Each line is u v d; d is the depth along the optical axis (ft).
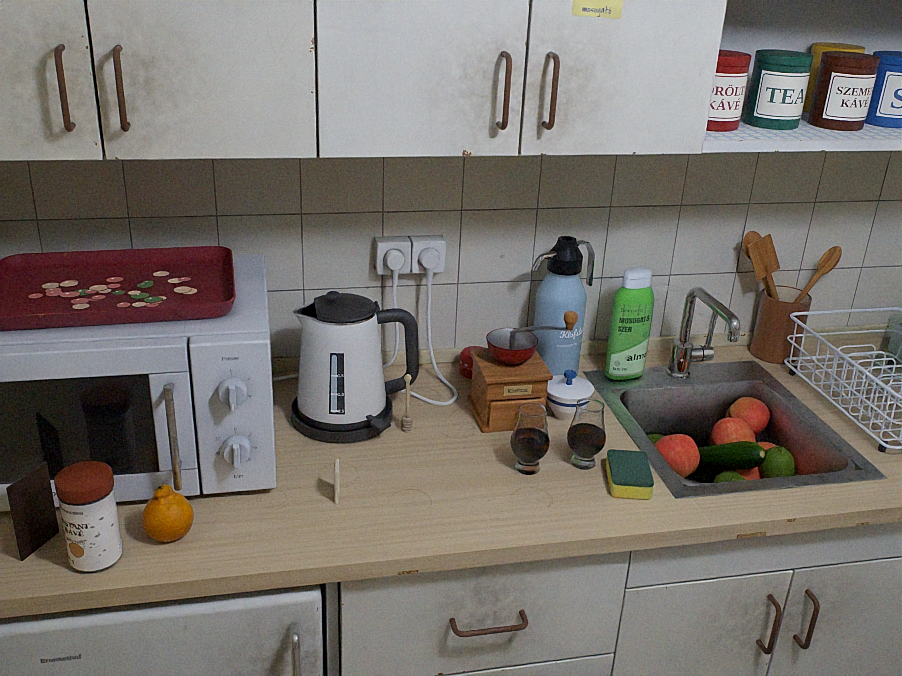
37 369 3.970
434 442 5.043
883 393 5.687
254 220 5.289
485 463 4.871
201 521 4.309
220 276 4.772
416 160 5.340
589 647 4.734
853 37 5.573
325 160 5.226
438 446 5.007
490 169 5.460
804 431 5.441
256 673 4.236
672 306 6.156
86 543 3.857
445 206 5.501
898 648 5.300
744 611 4.885
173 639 4.049
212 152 4.075
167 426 4.078
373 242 5.503
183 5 3.792
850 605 5.046
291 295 5.539
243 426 4.306
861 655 5.256
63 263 4.795
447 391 5.589
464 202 5.516
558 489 4.678
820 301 6.399
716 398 5.866
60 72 3.694
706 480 5.640
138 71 3.865
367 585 4.242
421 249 5.465
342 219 5.399
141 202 5.108
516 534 4.322
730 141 4.659
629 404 5.737
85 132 3.925
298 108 4.072
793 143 4.740
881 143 4.851
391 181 5.362
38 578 3.901
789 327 6.002
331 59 4.011
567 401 5.198
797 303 5.934
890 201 6.163
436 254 5.439
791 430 5.571
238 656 4.170
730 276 6.151
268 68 3.971
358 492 4.579
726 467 5.284
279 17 3.891
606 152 4.477
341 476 4.701
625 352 5.700
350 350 4.845
